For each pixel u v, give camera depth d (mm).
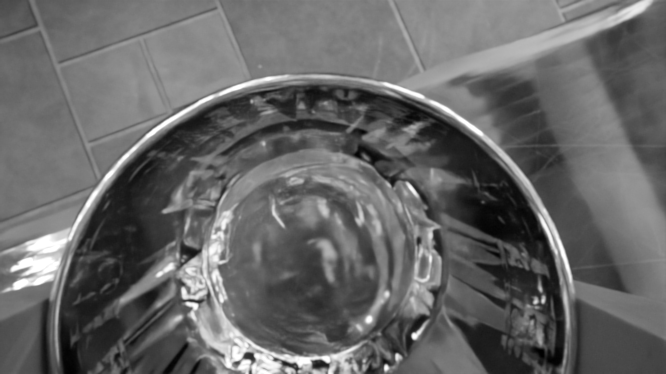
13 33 942
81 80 942
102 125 935
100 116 937
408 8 1017
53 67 941
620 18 230
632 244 217
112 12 963
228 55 972
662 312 72
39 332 75
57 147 923
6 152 914
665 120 226
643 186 221
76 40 950
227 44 975
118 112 941
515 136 219
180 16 973
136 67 954
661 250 218
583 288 86
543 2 1045
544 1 1045
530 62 223
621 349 68
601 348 73
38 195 910
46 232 197
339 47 994
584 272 214
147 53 962
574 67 225
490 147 76
